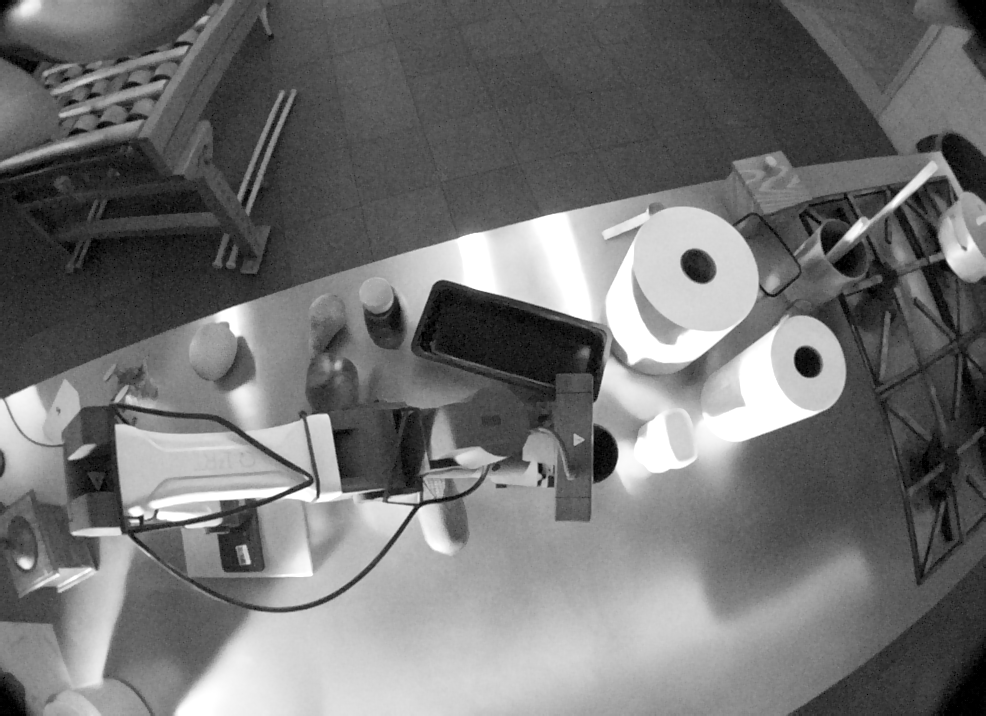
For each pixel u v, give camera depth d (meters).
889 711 1.257
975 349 0.846
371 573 0.705
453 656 0.668
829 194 0.889
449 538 0.666
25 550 0.556
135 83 1.208
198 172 1.320
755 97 2.092
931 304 0.878
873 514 0.706
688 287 0.610
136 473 0.318
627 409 0.771
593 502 0.732
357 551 0.714
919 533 0.736
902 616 0.641
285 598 0.691
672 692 0.640
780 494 0.726
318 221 1.889
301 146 1.998
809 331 0.562
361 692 0.648
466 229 1.868
